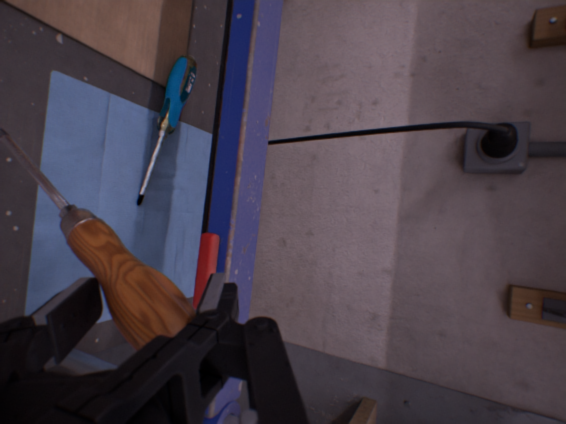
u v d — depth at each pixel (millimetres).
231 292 156
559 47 487
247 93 257
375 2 611
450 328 517
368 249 581
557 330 462
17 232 322
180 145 496
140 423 85
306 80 659
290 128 666
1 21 300
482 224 510
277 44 290
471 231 515
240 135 256
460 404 500
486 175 513
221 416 255
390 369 550
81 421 76
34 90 326
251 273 281
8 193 313
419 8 576
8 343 108
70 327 148
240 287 268
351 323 584
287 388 93
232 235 253
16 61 311
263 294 663
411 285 546
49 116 338
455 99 540
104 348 413
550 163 480
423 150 555
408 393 531
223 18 562
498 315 492
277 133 678
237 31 265
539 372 467
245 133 257
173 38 465
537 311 452
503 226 498
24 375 113
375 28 607
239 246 262
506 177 501
